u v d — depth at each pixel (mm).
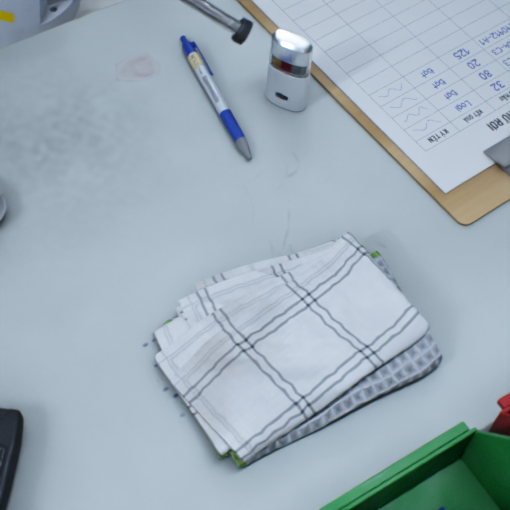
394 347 705
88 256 769
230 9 918
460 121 854
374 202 809
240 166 822
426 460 645
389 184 820
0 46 973
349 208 805
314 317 720
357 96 863
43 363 720
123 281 759
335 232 792
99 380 715
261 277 741
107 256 770
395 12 920
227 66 880
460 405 718
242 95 863
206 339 712
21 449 684
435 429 707
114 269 764
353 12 917
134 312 745
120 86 862
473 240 794
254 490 677
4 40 967
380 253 784
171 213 794
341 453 694
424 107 860
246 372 694
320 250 761
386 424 707
